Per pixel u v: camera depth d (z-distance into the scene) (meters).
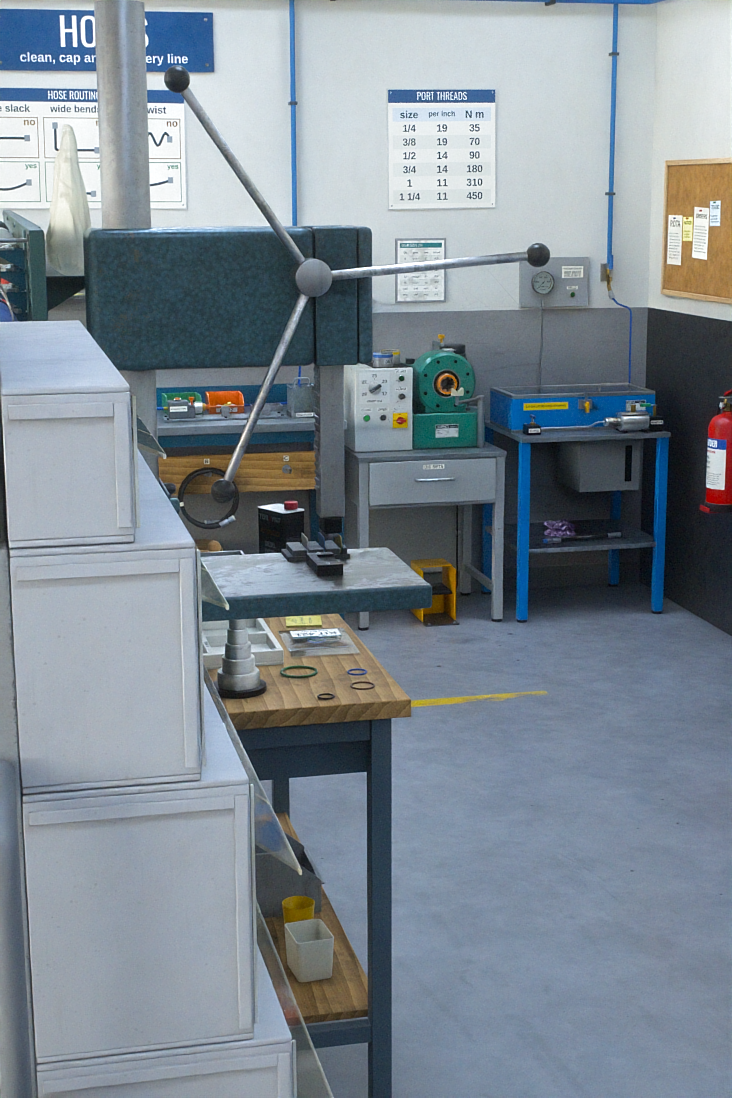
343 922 4.146
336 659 3.257
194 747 1.184
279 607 2.372
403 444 6.902
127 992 1.217
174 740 1.184
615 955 3.960
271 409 6.959
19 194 6.752
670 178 7.118
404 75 7.009
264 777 3.057
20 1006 1.136
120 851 1.192
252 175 6.954
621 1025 3.626
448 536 7.425
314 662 3.236
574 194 7.287
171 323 2.330
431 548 7.419
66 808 1.177
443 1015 3.675
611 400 7.059
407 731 5.613
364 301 2.386
